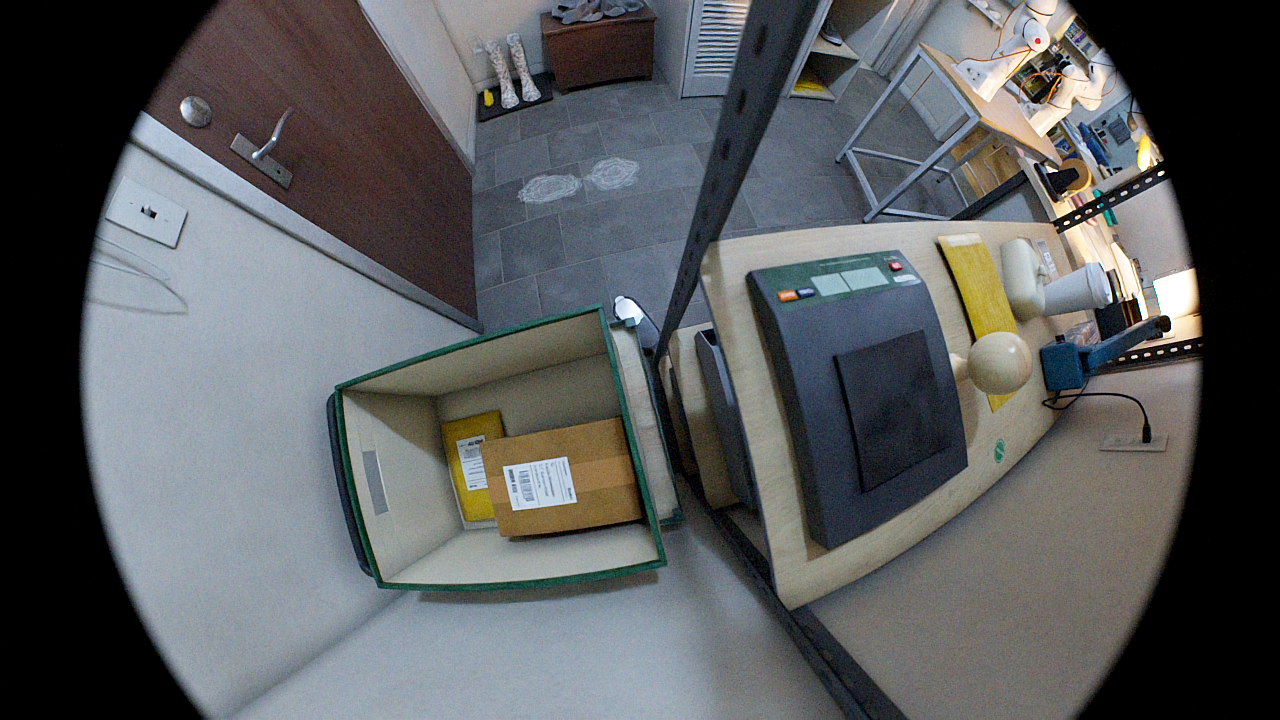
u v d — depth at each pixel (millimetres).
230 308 226
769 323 284
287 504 276
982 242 315
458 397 631
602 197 1324
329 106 384
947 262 328
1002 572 156
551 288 1259
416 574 353
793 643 225
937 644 137
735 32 1006
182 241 131
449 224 1064
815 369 262
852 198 1349
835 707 133
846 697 120
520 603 419
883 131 1456
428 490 514
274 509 249
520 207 1320
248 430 240
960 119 1200
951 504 278
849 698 116
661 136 1386
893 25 1136
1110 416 183
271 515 241
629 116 1412
